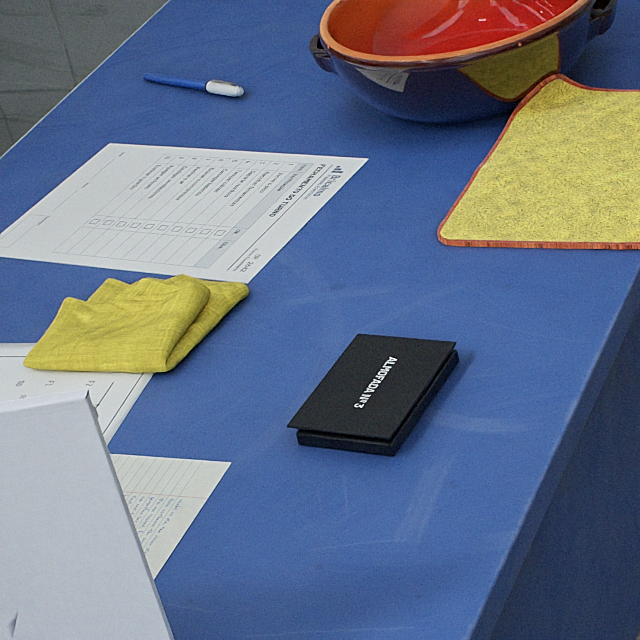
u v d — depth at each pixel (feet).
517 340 3.897
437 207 4.515
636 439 4.835
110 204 4.973
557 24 4.649
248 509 3.588
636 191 4.318
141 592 2.926
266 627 3.261
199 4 6.220
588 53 5.111
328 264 4.390
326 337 4.093
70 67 10.586
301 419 3.724
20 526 2.854
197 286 4.234
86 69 10.546
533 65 4.684
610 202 4.302
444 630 3.143
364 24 5.224
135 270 4.594
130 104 5.577
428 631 3.150
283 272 4.408
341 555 3.392
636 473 4.860
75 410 2.710
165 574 3.467
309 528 3.488
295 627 3.243
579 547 4.380
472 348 3.911
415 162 4.764
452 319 4.034
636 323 4.752
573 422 3.623
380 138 4.943
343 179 4.770
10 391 4.212
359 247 4.428
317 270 4.376
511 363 3.824
